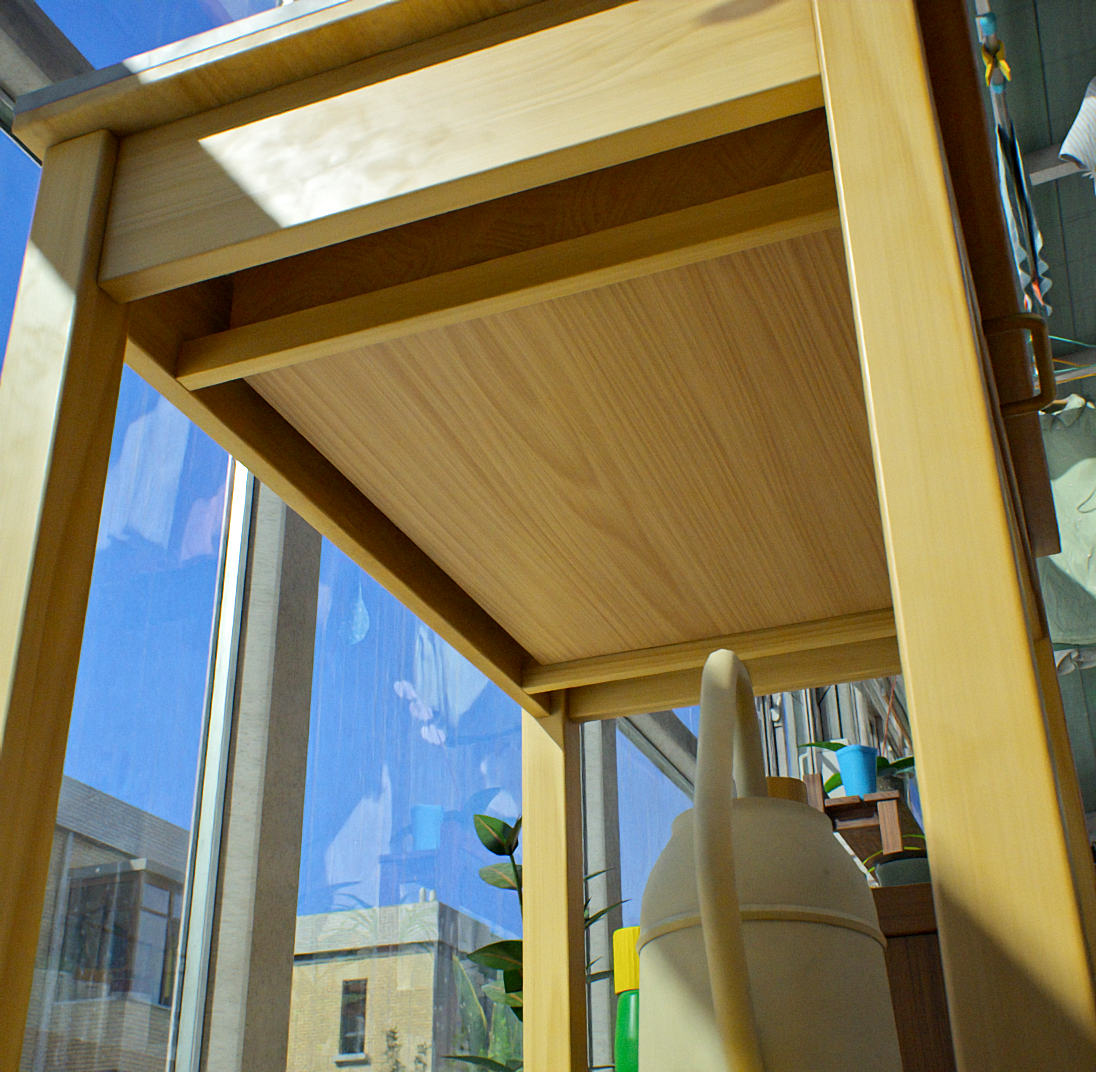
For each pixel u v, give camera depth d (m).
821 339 0.819
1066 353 4.718
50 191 0.769
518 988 1.717
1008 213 3.372
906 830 2.658
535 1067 1.163
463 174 0.673
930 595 0.488
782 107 0.635
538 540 1.031
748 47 0.641
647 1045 0.599
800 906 0.588
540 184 0.677
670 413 0.885
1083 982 0.420
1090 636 3.861
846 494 0.978
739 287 0.775
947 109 0.774
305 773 1.546
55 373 0.704
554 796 1.259
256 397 0.898
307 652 1.598
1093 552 3.970
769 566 1.073
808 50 0.627
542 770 1.275
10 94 1.326
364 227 0.702
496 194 0.682
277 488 0.926
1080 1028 0.415
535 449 0.921
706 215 0.723
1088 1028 0.414
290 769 1.519
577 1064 1.166
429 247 0.809
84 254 0.736
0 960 0.590
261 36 0.732
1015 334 0.957
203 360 0.813
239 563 1.572
